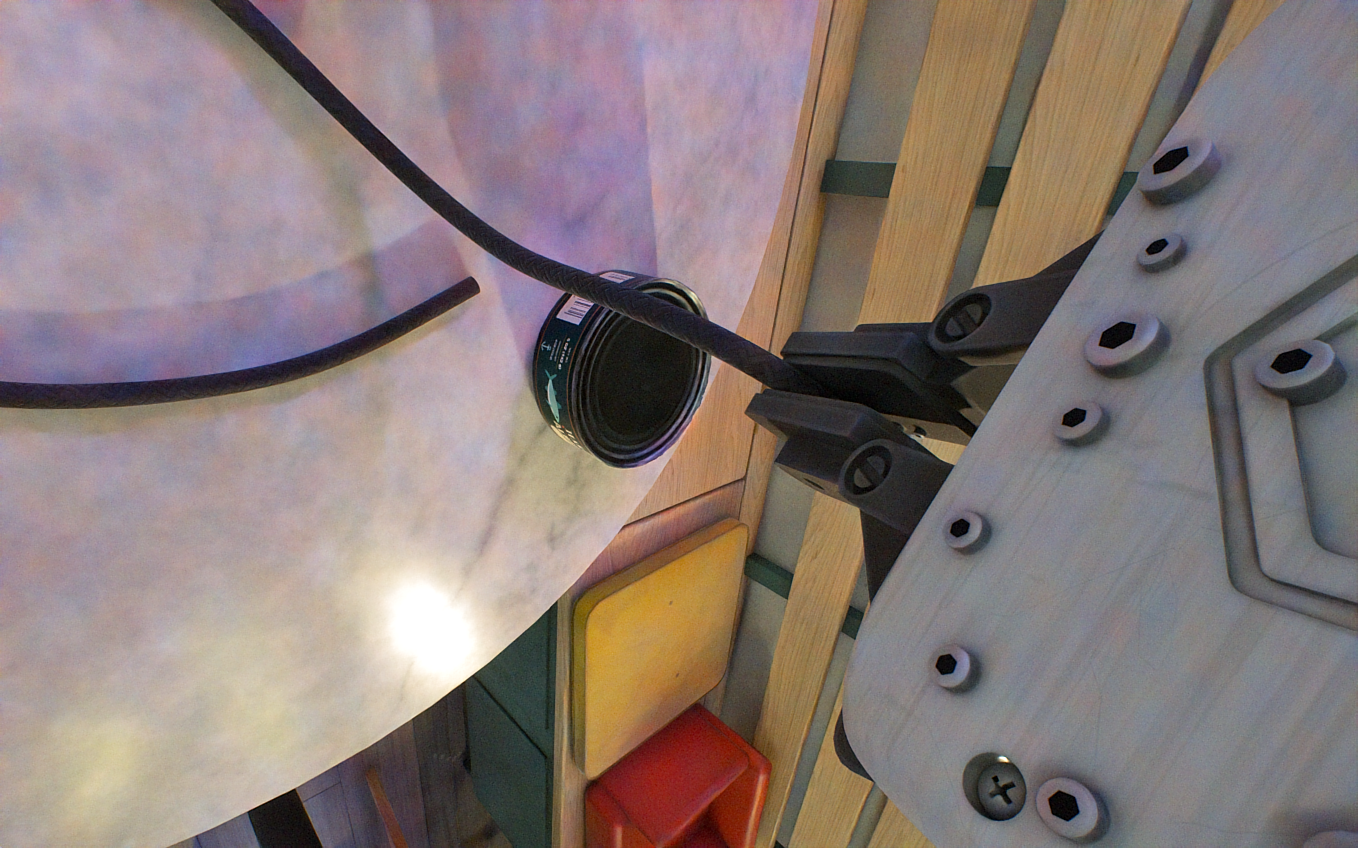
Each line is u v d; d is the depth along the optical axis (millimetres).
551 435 288
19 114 140
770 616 1183
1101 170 601
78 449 171
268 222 180
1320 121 54
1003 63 635
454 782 1531
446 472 256
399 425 234
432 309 217
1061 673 51
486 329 242
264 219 179
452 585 284
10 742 188
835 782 1085
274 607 229
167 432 184
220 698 229
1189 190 60
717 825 1252
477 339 241
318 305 198
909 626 65
